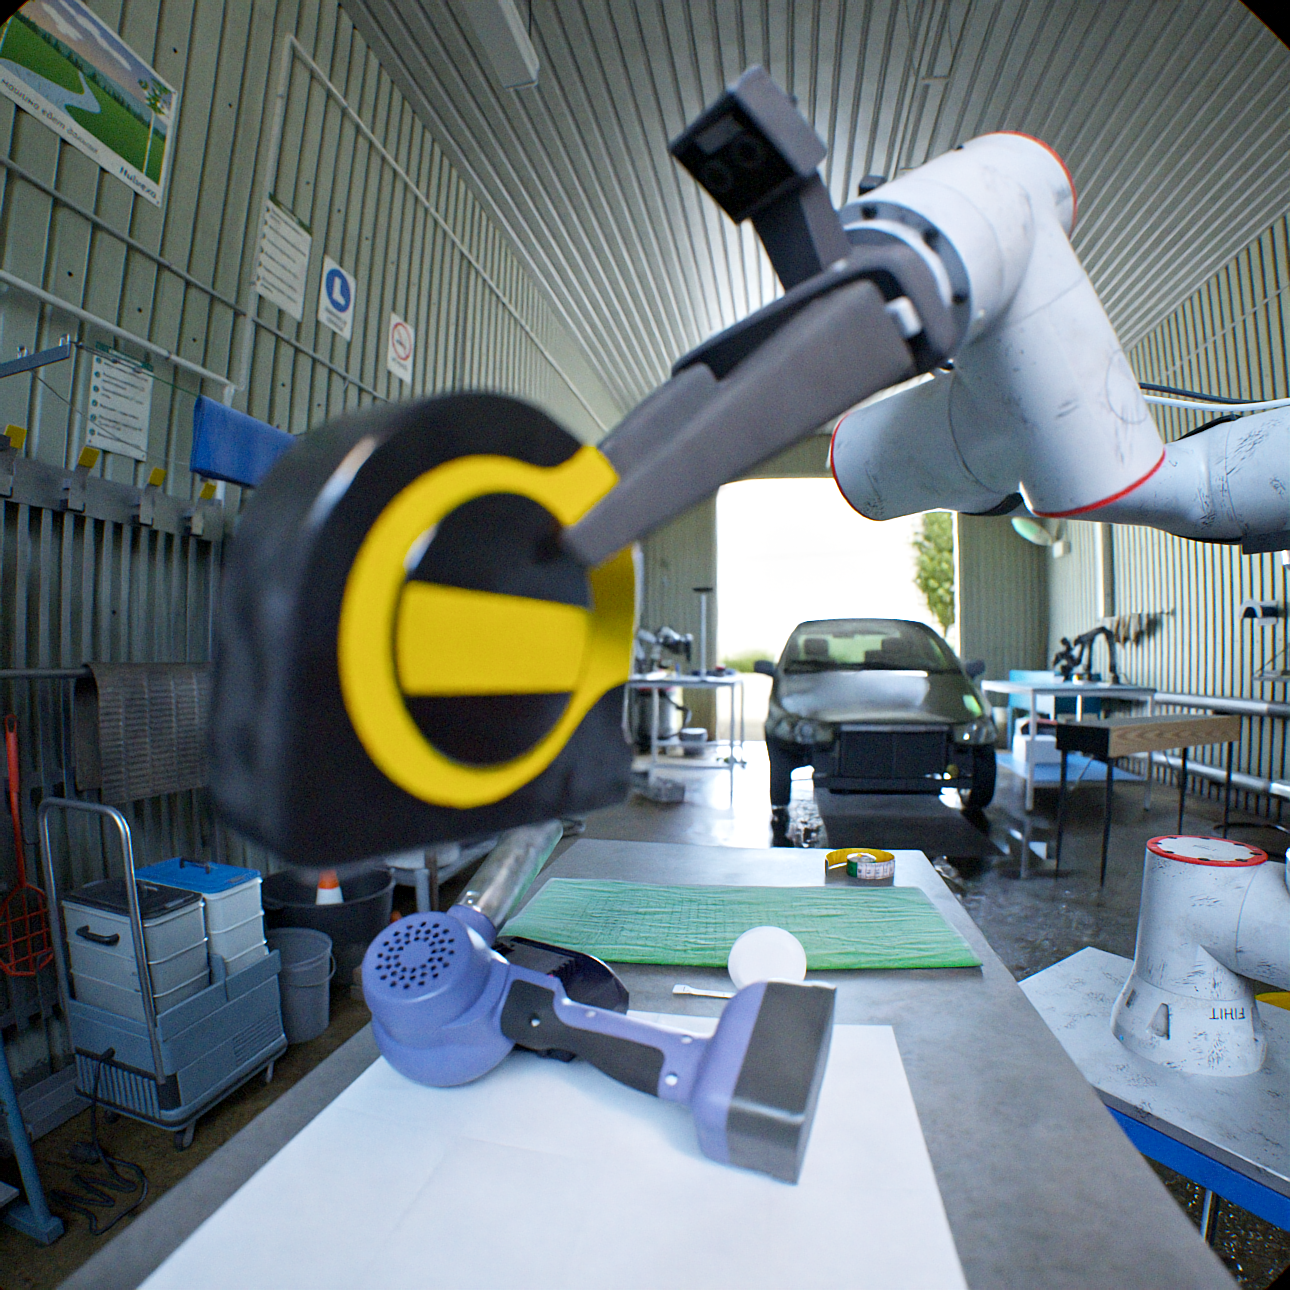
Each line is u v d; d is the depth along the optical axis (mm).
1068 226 287
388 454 127
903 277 181
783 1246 235
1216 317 4209
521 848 458
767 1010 293
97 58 1460
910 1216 246
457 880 3301
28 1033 1368
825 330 177
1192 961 559
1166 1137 484
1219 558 4413
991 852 3616
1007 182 254
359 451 123
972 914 2711
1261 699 3955
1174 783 5020
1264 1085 509
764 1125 250
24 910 1327
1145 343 5222
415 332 3333
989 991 448
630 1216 255
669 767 5701
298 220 2337
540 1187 273
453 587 144
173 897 1308
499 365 4416
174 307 1822
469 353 3957
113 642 1696
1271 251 3604
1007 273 254
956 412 345
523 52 1636
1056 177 272
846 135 3272
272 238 2210
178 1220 232
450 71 2833
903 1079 350
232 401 2116
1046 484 322
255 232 2125
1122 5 2324
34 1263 915
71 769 1491
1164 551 5201
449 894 3086
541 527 165
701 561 9003
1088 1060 585
